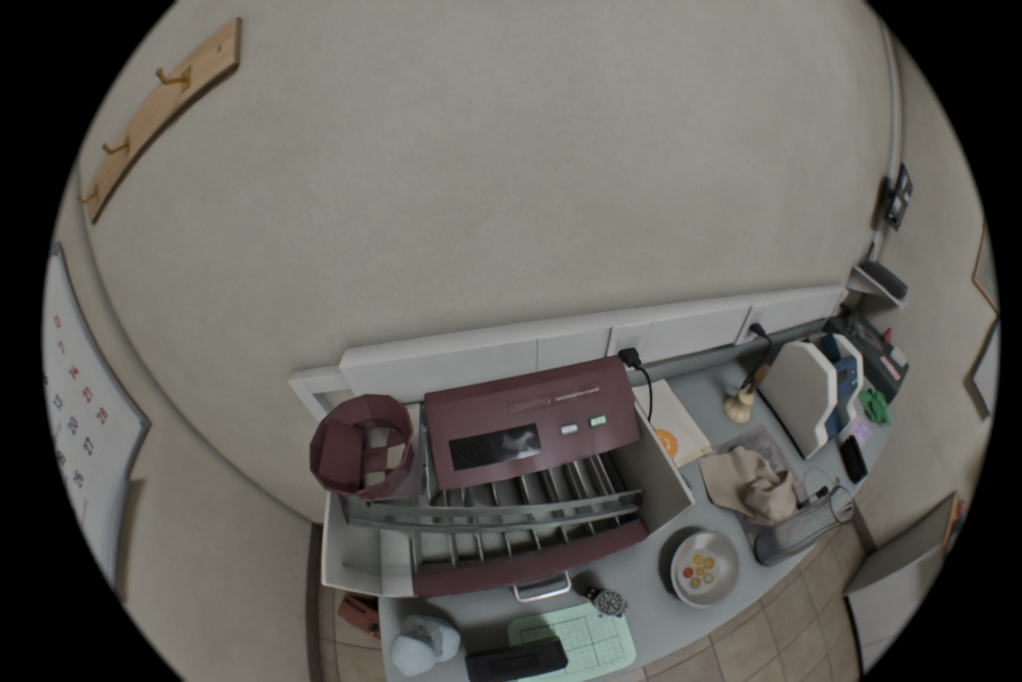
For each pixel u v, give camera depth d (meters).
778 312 0.564
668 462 0.289
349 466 0.259
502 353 0.458
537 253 0.415
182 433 0.424
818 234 0.486
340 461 0.254
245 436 0.541
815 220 0.455
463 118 0.279
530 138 0.310
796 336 0.744
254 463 0.628
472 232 0.376
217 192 0.224
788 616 0.484
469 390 0.354
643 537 0.333
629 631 0.259
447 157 0.306
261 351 0.406
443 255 0.389
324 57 0.178
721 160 0.352
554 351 0.478
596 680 0.200
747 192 0.394
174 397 0.397
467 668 0.194
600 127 0.310
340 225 0.325
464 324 0.469
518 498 0.443
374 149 0.277
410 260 0.382
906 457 0.402
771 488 0.364
